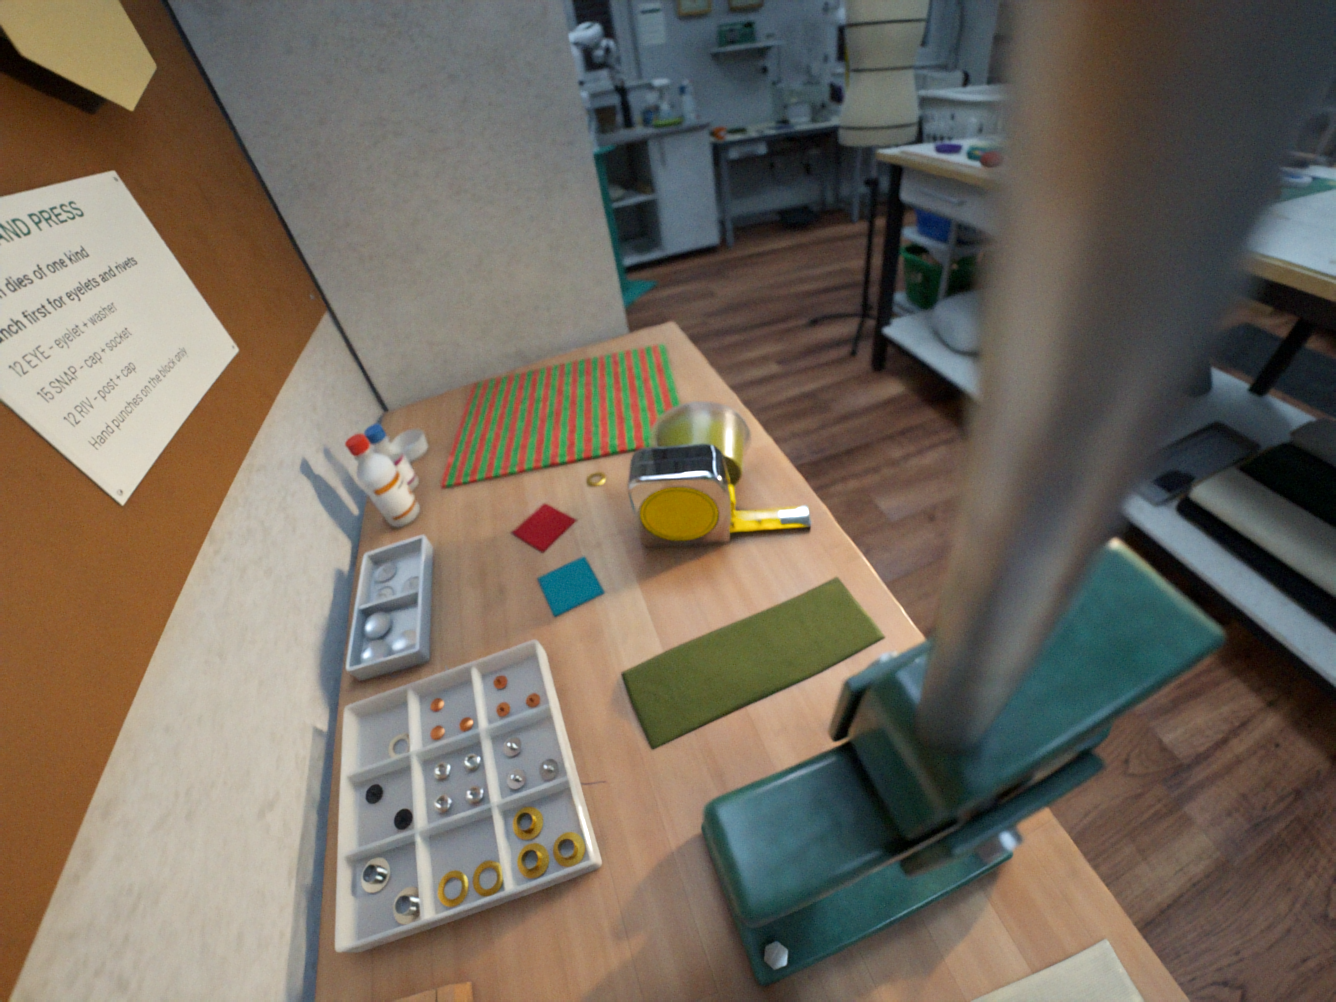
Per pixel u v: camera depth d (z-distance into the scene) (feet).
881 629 1.275
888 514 5.290
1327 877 2.444
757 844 0.457
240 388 1.283
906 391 6.777
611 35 15.030
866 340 7.863
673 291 10.150
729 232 11.360
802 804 0.478
